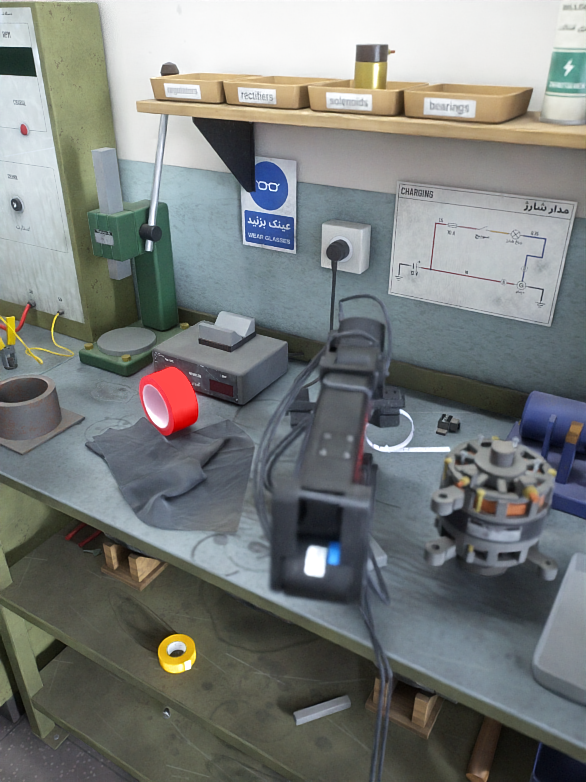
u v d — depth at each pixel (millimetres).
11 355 1434
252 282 1417
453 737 1074
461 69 1023
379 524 959
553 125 857
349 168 1191
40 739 1597
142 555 1357
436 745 1062
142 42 1302
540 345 1147
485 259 1126
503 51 983
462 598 836
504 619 807
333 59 1120
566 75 837
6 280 1603
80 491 1027
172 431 1131
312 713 1093
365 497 558
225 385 1235
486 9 971
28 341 1551
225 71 1236
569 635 784
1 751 1571
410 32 1039
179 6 1227
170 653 1215
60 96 1287
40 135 1329
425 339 1259
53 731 1610
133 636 1251
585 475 1011
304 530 601
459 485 724
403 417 1215
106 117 1398
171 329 1488
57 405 1176
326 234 1221
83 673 1572
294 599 836
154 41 1287
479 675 739
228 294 1468
